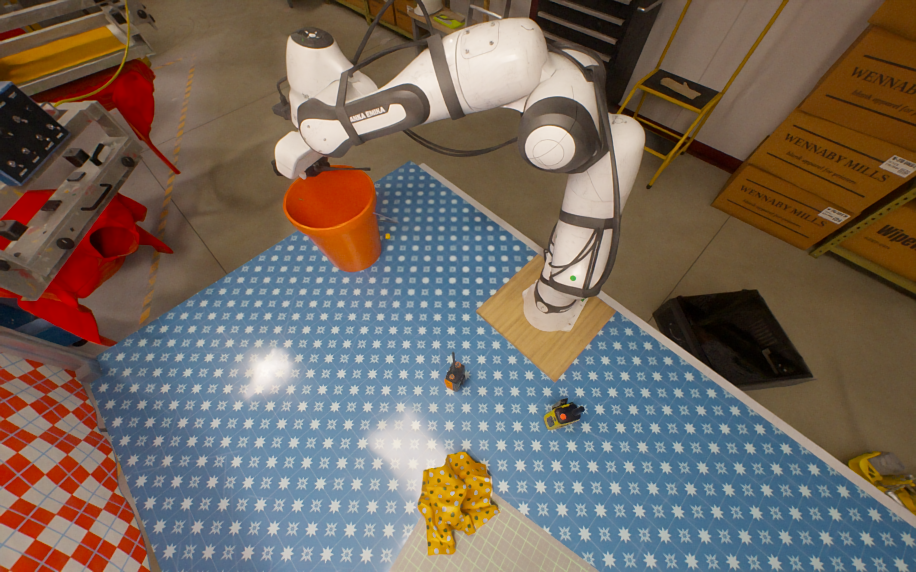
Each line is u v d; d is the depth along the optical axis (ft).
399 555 2.423
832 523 2.486
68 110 3.165
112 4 5.490
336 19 13.007
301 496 2.627
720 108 7.697
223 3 13.955
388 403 2.980
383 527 2.516
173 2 14.088
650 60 8.101
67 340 5.892
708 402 2.943
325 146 1.857
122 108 5.630
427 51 1.565
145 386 3.092
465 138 9.094
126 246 4.368
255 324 3.401
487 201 7.868
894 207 5.611
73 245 3.010
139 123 5.963
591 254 1.971
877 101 5.029
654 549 2.424
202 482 2.687
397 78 1.591
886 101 4.971
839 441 5.140
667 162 7.444
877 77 4.889
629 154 1.583
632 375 3.075
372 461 2.745
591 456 2.739
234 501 2.616
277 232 7.477
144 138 5.940
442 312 3.438
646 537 2.461
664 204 7.731
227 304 3.526
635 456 2.734
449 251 3.840
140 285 6.807
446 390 3.031
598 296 3.518
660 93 7.224
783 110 6.954
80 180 3.234
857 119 5.285
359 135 1.773
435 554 2.419
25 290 2.920
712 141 8.220
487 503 2.433
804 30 6.089
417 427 2.874
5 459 2.097
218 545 2.476
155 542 2.491
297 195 3.227
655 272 6.776
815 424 5.269
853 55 4.914
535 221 7.526
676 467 2.689
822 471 2.659
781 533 2.460
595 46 7.307
